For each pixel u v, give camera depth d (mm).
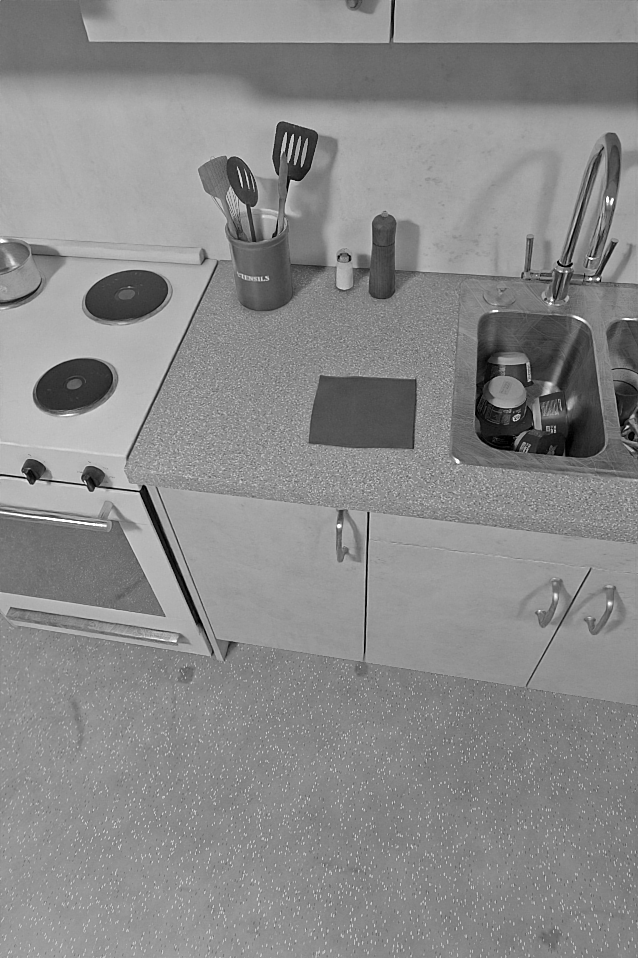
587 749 1631
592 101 1100
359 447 1100
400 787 1601
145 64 1187
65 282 1455
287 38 813
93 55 1192
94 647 1879
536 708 1701
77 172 1381
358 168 1261
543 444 1180
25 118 1310
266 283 1298
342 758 1650
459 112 1151
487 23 762
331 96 1169
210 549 1344
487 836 1525
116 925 1458
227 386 1216
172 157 1315
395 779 1613
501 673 1547
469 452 1079
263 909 1460
